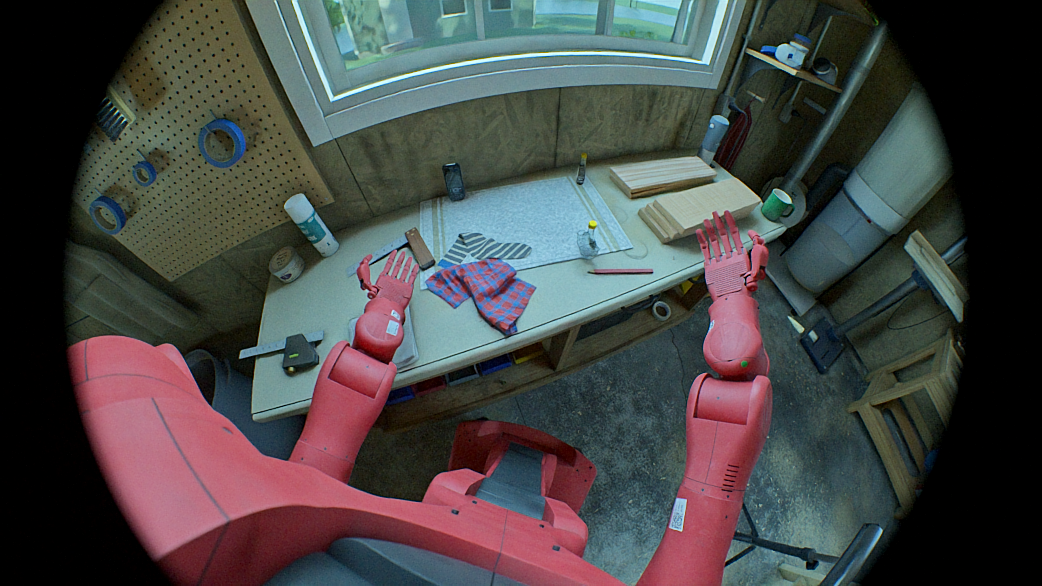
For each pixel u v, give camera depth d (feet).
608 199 2.643
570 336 2.816
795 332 4.641
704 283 3.914
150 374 0.178
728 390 0.858
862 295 3.837
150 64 0.635
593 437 3.965
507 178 2.884
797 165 3.666
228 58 0.955
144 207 1.203
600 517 3.259
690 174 2.739
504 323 1.840
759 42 2.058
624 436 3.933
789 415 3.697
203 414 0.192
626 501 3.358
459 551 0.322
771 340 4.607
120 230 1.055
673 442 3.787
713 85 2.493
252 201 1.806
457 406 3.720
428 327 1.920
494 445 2.406
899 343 2.962
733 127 3.052
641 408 4.164
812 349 4.208
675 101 2.634
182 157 1.195
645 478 3.525
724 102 2.660
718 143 2.750
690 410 0.928
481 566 0.313
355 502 0.277
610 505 3.349
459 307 2.005
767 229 2.418
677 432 3.874
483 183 2.828
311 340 1.826
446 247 2.320
